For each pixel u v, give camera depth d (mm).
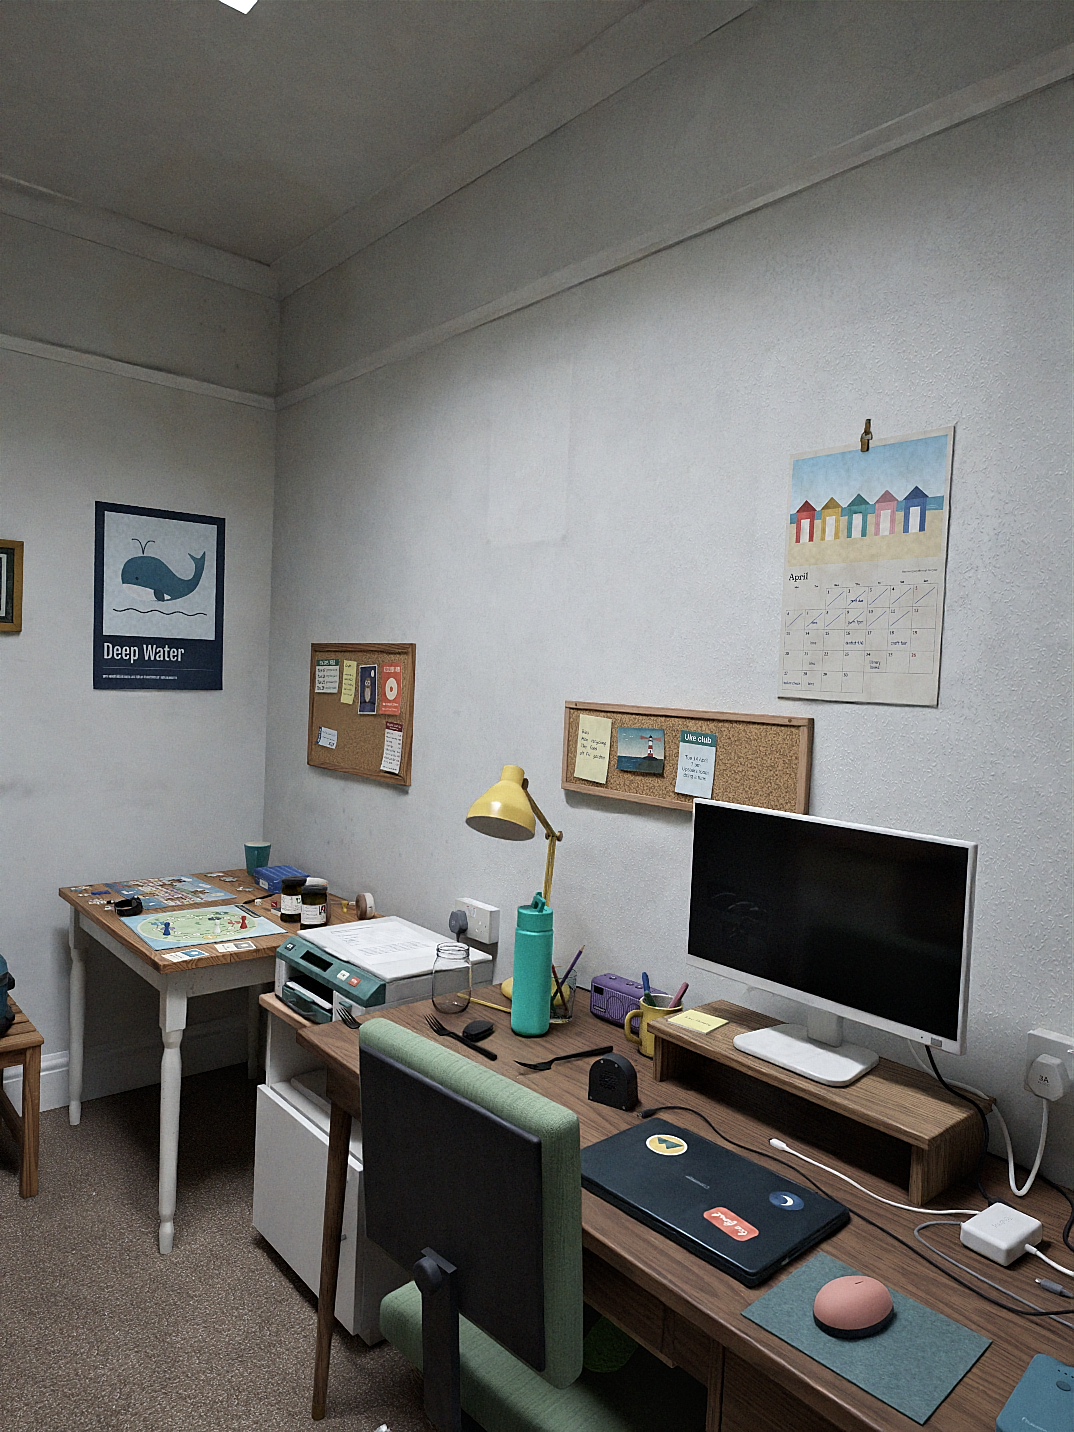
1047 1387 906
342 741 2917
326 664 2994
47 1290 2100
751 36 1775
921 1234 1183
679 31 1895
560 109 2168
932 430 1496
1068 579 1346
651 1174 1260
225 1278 2168
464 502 2457
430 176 2535
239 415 3225
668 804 1891
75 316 2874
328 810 3000
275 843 3288
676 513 1906
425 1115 1223
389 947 2183
